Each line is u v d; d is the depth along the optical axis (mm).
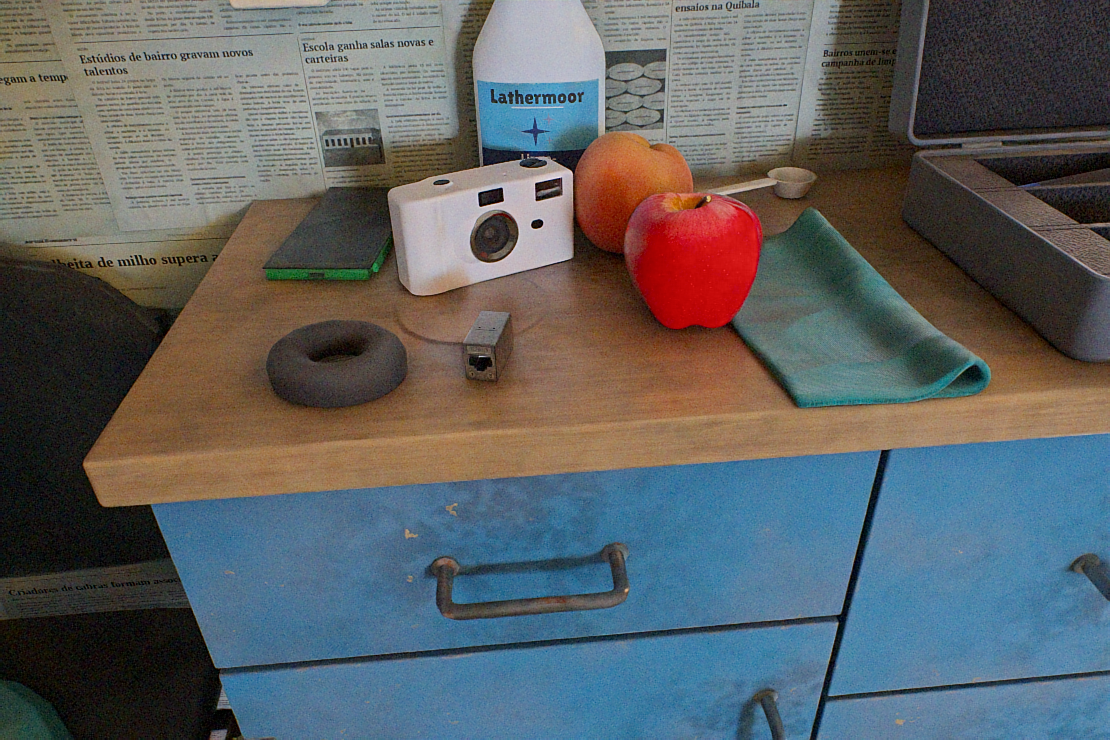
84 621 726
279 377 397
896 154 675
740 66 625
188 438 377
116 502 378
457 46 600
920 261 521
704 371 416
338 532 426
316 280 518
